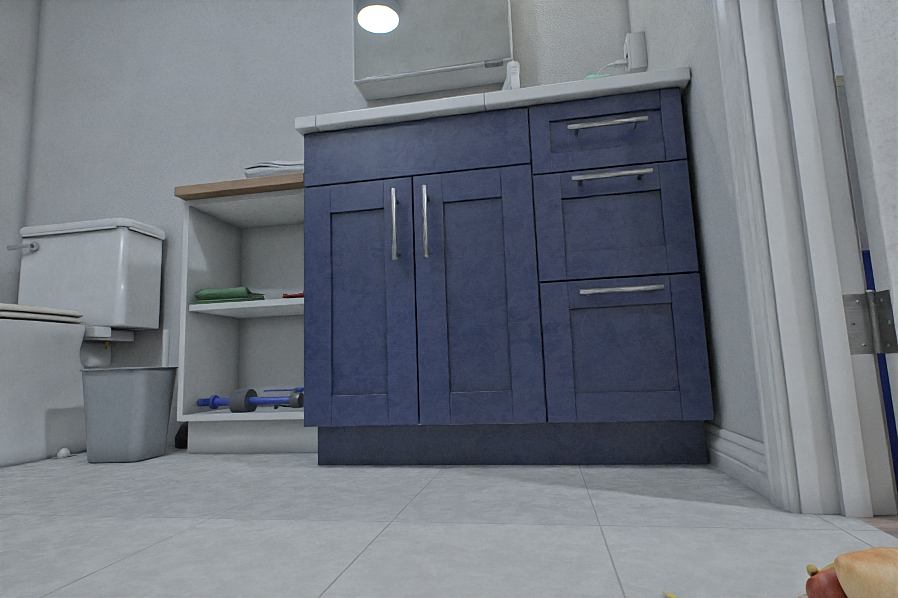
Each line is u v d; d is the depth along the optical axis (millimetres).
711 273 1059
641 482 960
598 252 1119
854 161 1212
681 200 1100
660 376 1071
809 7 820
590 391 1093
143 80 2055
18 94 2086
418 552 639
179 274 1913
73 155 2073
